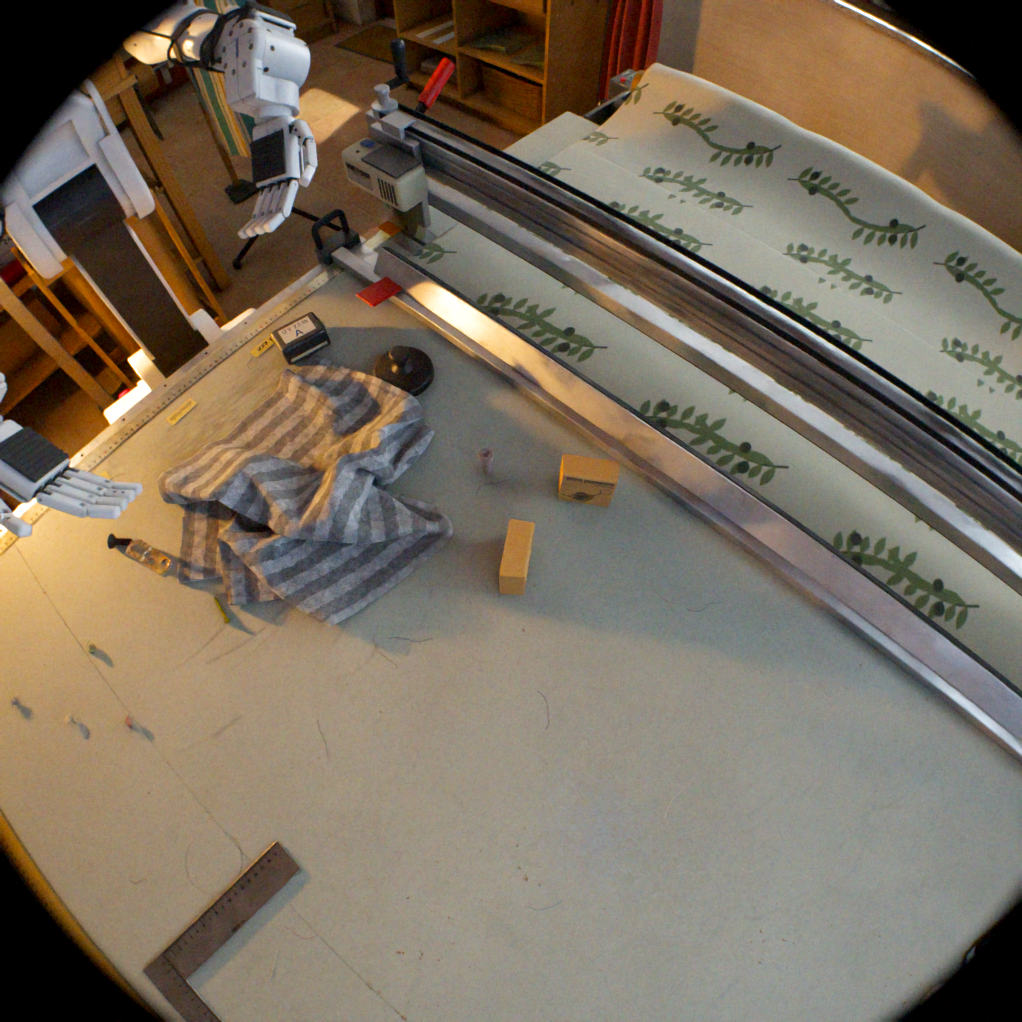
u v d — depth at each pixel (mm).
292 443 737
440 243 910
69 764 560
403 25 2378
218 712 595
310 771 574
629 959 507
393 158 769
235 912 509
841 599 649
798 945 511
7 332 1549
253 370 792
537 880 538
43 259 706
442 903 526
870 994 484
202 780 564
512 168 740
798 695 621
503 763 585
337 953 501
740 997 490
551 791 574
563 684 621
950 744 597
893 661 636
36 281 1265
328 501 631
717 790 577
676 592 669
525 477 730
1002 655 641
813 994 489
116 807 545
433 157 773
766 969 502
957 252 894
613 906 528
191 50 668
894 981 488
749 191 992
